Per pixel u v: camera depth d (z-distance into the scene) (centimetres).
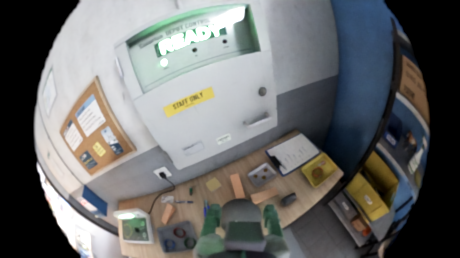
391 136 27.0
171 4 26.3
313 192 52.5
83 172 37.1
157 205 63.5
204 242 8.2
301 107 82.1
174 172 69.6
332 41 60.8
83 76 20.9
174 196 68.6
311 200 49.6
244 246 6.5
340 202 83.5
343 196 79.4
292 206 51.0
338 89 91.3
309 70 67.8
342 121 100.1
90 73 23.2
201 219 55.3
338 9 36.6
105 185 51.4
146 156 56.9
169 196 68.7
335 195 84.1
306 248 71.6
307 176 58.3
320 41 58.0
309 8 41.3
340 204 83.2
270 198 58.2
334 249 51.1
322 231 80.0
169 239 44.4
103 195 53.6
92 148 36.5
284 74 62.9
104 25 15.4
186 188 72.5
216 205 18.8
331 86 86.4
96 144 37.4
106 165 45.1
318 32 53.4
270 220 14.6
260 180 67.6
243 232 8.1
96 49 19.6
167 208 58.7
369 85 52.1
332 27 53.1
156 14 26.6
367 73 49.2
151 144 55.1
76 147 28.5
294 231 95.5
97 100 30.2
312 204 47.6
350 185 65.3
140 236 39.9
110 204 61.1
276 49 53.4
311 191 53.4
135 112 44.3
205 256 6.5
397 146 22.9
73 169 29.8
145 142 53.1
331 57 69.1
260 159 79.2
